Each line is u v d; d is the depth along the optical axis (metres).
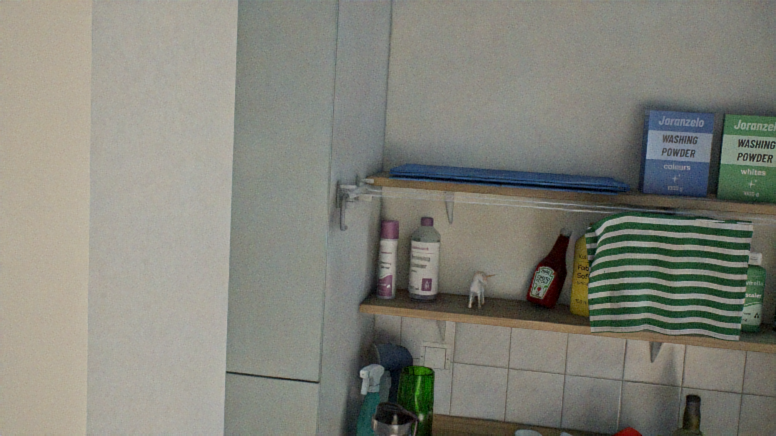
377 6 2.180
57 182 0.272
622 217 1.845
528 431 2.353
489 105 2.344
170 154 0.325
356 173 2.096
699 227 1.828
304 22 1.820
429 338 2.441
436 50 2.354
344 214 1.884
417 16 2.353
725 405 2.314
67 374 0.279
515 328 2.394
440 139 2.378
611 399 2.367
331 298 1.949
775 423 2.295
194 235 0.353
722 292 1.818
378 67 2.248
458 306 2.265
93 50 0.267
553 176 2.211
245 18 1.842
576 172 2.322
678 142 2.125
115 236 0.289
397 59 2.376
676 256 1.819
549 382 2.393
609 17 2.263
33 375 0.281
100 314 0.283
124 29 0.284
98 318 0.282
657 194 2.142
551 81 2.308
